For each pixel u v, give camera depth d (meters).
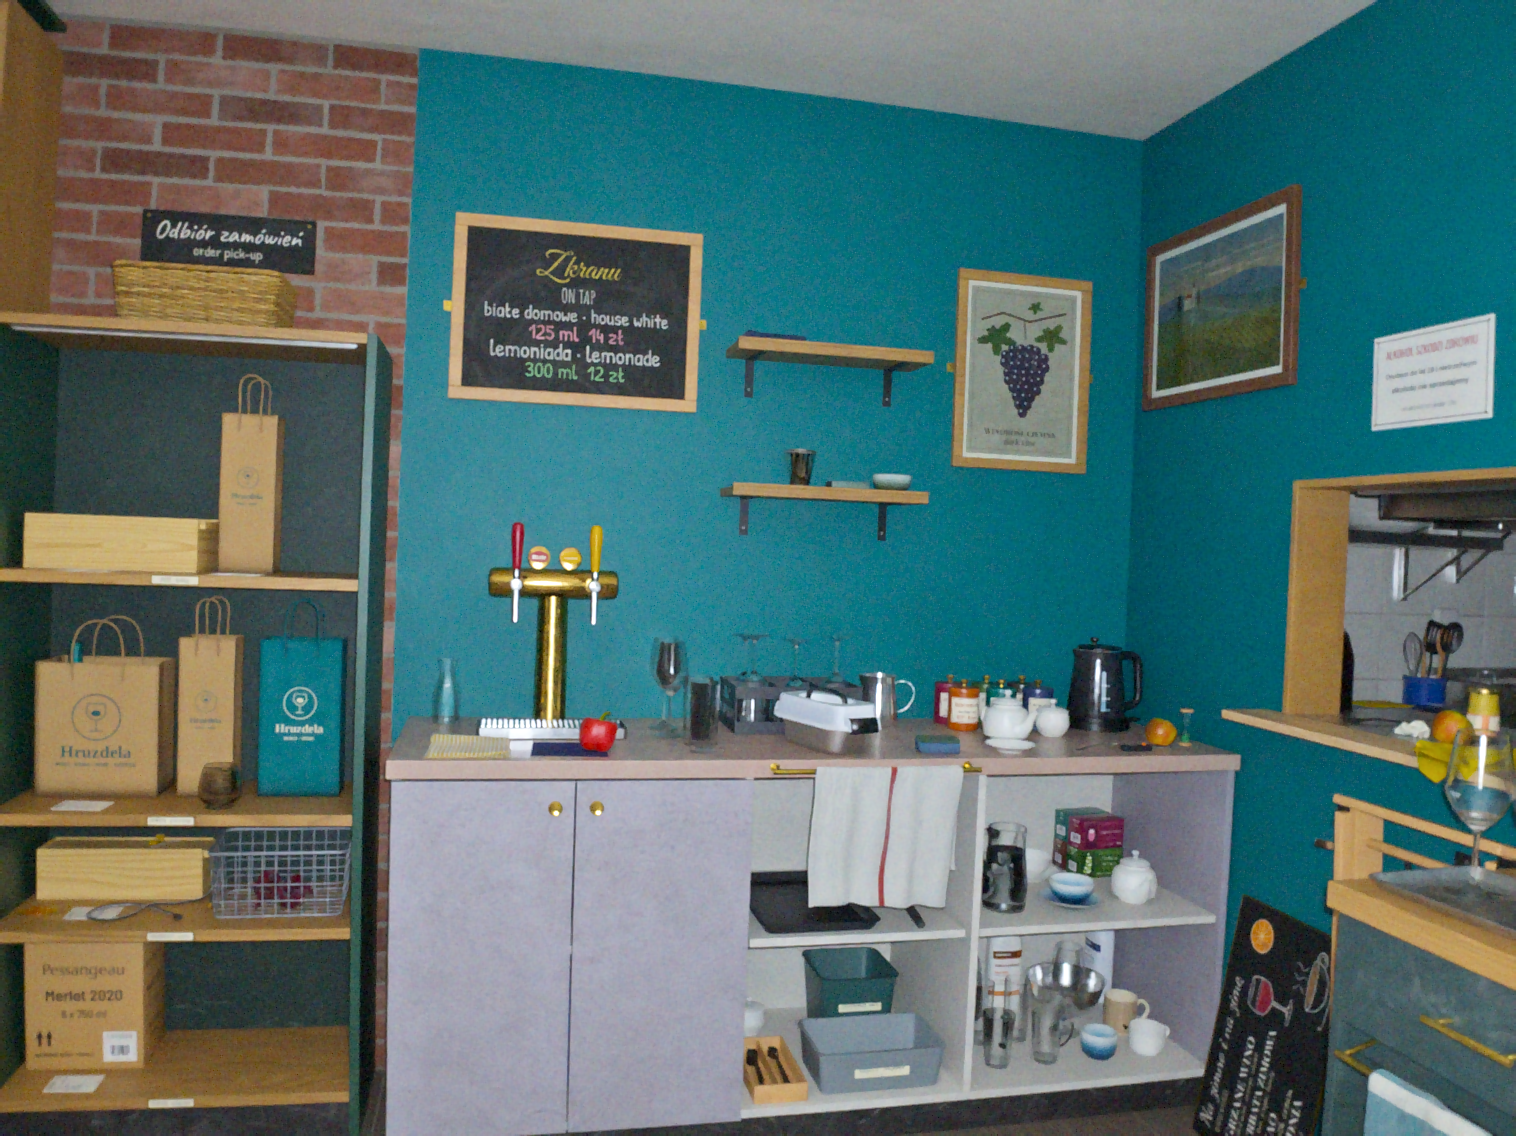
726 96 2.900
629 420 2.866
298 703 2.532
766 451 2.946
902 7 2.440
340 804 2.487
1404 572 3.374
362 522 2.389
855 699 2.762
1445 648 3.217
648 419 2.877
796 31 2.581
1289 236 2.513
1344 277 2.365
